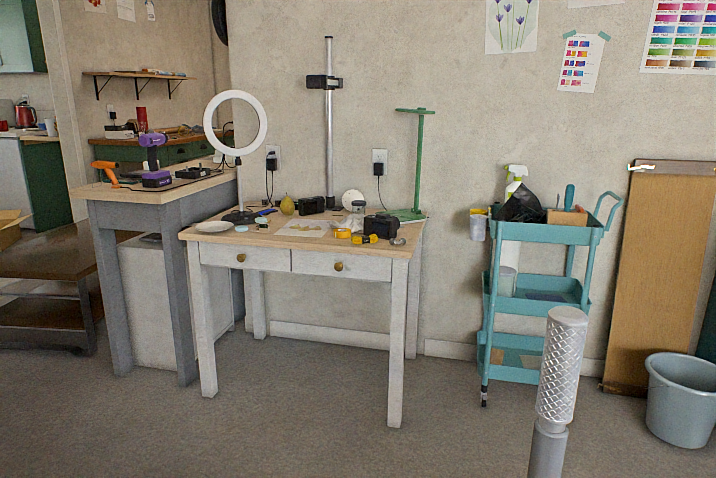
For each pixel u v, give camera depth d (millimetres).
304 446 1752
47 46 3397
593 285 2097
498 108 1982
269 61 2146
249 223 1926
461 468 1656
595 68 1859
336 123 2156
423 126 2072
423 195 2157
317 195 2137
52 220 4496
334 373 2212
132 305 2167
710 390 1818
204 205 2128
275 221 1981
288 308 2489
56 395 2033
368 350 2414
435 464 1673
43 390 2066
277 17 2084
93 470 1632
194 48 4998
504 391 2089
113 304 2079
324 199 2113
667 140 1873
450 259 2213
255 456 1702
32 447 1735
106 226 1948
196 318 1925
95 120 3755
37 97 4639
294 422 1880
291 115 2193
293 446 1752
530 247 2113
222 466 1655
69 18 3446
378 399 2026
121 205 1902
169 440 1776
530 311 1857
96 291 2695
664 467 1669
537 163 2007
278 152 2253
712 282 1980
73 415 1908
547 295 2041
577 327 766
